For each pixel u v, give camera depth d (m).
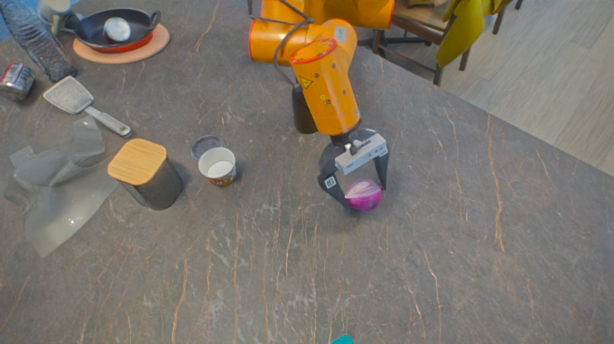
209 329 0.725
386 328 0.716
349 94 0.614
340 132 0.635
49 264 0.806
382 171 0.752
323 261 0.790
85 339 0.723
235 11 1.258
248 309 0.743
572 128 2.060
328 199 0.868
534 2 2.661
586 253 0.781
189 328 0.728
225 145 0.961
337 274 0.774
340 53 0.592
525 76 2.280
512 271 0.766
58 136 0.994
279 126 0.988
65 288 0.777
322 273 0.777
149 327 0.731
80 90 1.060
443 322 0.719
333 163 0.685
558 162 0.902
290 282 0.769
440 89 1.040
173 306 0.751
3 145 0.984
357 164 0.643
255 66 1.113
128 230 0.843
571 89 2.212
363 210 0.772
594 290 0.742
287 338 0.712
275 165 0.923
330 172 0.692
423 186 0.879
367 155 0.640
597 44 2.409
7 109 1.052
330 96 0.595
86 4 1.306
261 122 0.998
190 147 0.961
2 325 0.742
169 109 1.033
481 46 2.435
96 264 0.803
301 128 0.956
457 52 1.732
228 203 0.871
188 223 0.847
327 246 0.807
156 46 1.157
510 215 0.832
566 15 2.573
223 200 0.876
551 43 2.429
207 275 0.782
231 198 0.878
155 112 1.029
